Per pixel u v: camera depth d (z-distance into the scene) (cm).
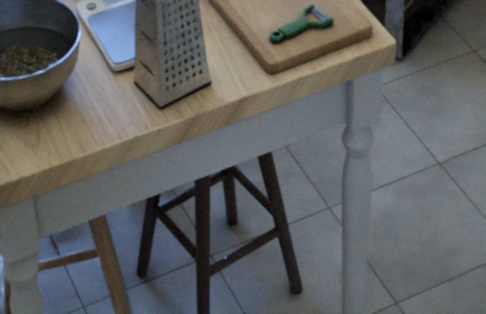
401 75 350.7
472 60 354.9
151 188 220.2
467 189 315.9
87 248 304.3
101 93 216.7
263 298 290.7
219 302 290.2
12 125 211.0
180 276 296.6
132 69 221.4
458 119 336.0
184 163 221.0
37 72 204.5
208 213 267.0
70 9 217.5
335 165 323.9
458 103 341.0
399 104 341.4
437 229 305.7
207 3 235.8
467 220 307.7
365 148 236.9
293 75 218.9
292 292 291.6
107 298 292.1
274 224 282.5
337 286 292.9
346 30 224.5
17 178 201.3
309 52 220.8
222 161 224.8
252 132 224.9
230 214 306.0
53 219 213.4
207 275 272.2
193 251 273.5
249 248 278.1
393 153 326.7
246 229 307.6
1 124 211.3
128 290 293.8
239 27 226.2
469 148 327.3
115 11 231.4
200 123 213.1
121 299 258.4
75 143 207.1
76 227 309.7
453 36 363.5
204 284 272.6
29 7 221.8
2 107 211.8
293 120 228.1
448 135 331.3
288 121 227.6
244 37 224.7
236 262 299.4
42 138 208.3
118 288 257.1
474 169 321.3
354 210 244.6
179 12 207.5
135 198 219.6
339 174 321.3
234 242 304.4
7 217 206.0
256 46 221.7
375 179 319.5
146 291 293.4
